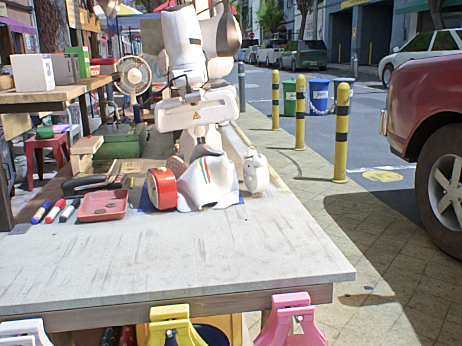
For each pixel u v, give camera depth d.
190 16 0.892
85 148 1.239
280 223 0.888
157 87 4.385
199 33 0.915
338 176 3.466
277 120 5.726
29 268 0.735
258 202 1.014
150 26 8.090
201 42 0.923
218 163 0.976
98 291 0.656
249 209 0.971
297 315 0.673
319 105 6.801
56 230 0.891
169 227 0.887
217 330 0.972
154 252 0.778
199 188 0.965
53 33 4.315
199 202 0.953
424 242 2.385
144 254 0.772
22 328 0.615
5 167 2.860
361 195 3.166
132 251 0.785
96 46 1.984
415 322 1.703
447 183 2.166
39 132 3.447
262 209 0.969
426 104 2.249
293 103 6.753
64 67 0.989
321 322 1.723
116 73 1.503
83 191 1.139
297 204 0.992
